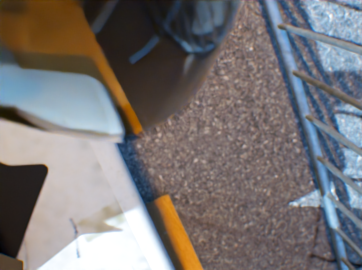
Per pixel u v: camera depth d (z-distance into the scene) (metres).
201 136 1.306
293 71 1.141
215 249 1.429
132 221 0.512
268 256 1.480
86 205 0.496
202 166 1.334
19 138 0.459
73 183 0.485
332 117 1.374
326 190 1.273
